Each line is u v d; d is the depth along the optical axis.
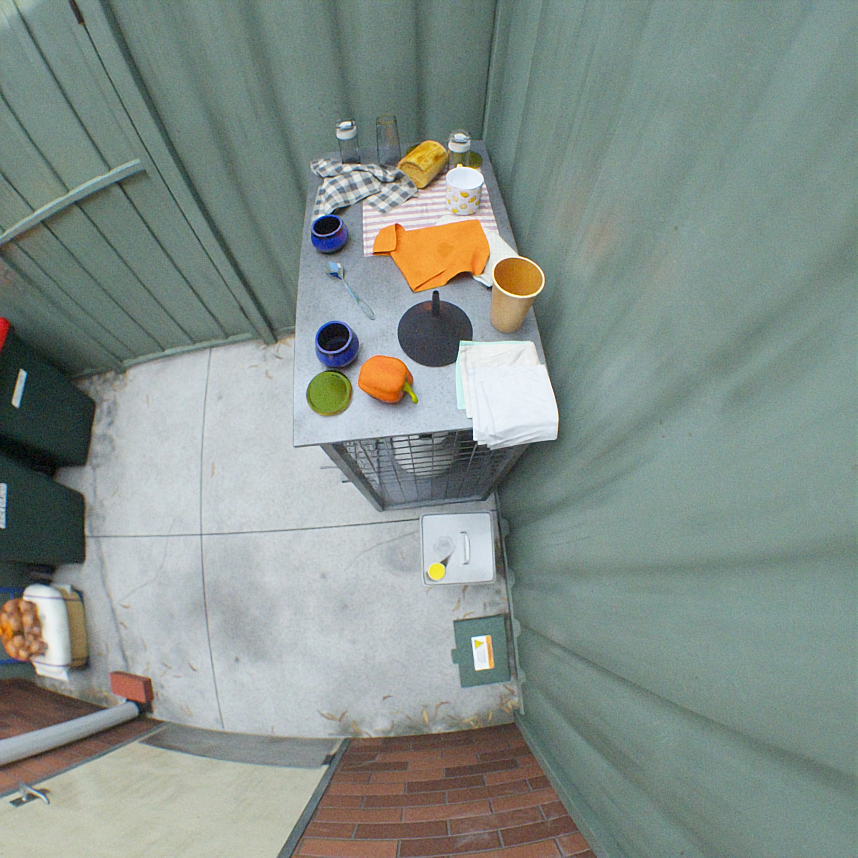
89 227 0.948
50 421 1.401
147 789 0.757
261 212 1.197
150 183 0.910
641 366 0.499
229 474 1.738
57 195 0.776
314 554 1.656
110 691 1.397
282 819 0.767
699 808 0.312
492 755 1.184
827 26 0.085
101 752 0.891
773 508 0.281
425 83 0.840
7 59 0.281
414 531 1.695
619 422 0.583
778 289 0.250
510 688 1.518
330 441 0.722
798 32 0.120
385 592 1.623
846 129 0.123
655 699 0.508
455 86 0.839
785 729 0.221
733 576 0.360
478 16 0.632
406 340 0.757
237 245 1.291
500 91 0.837
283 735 1.422
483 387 0.739
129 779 0.779
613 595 0.682
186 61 0.597
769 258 0.246
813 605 0.240
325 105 0.845
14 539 1.066
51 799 0.485
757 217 0.245
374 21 0.625
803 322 0.243
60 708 1.153
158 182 0.898
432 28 0.674
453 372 0.762
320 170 0.896
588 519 0.736
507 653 1.478
